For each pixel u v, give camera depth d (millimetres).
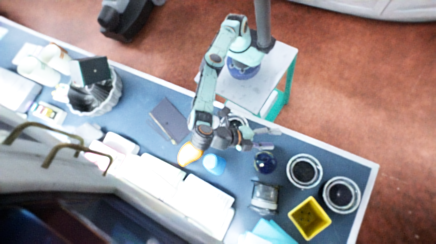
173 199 816
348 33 1811
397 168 1455
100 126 1034
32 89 1155
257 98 1092
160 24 2292
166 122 955
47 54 1107
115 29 2153
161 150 930
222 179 839
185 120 939
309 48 1848
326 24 1879
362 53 1735
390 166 1466
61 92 1133
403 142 1492
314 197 753
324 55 1801
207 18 2179
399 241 1354
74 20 2638
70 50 1238
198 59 2061
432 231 1349
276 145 832
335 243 699
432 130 1484
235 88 1134
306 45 1862
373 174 732
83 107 1069
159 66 2136
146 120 986
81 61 886
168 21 2280
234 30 819
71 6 2730
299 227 677
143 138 965
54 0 2830
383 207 1409
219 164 788
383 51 1703
